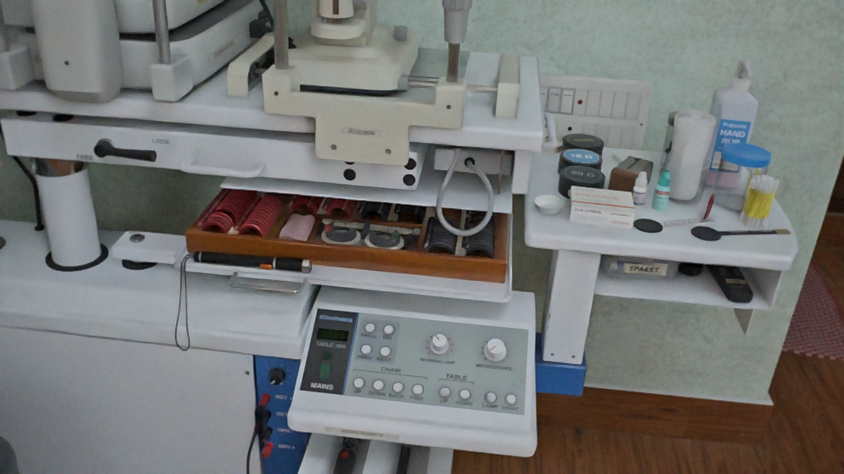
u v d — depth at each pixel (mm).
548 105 1438
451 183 1105
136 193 1659
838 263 2577
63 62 932
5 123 1049
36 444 1250
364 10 1010
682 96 1430
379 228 1143
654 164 1355
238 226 1103
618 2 1366
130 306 1113
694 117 1180
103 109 1010
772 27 1354
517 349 1071
